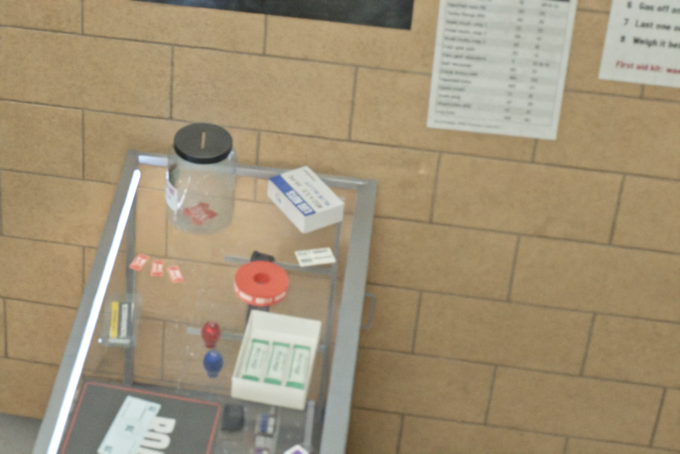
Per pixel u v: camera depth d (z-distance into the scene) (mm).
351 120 3922
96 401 3373
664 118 3747
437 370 4269
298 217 3789
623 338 4096
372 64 3830
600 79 3729
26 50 4005
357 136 3942
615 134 3796
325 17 3788
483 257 4052
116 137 4086
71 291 4377
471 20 3716
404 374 4298
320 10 3781
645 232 3919
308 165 4014
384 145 3940
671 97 3715
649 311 4037
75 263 4324
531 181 3909
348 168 3995
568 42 3694
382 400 4360
